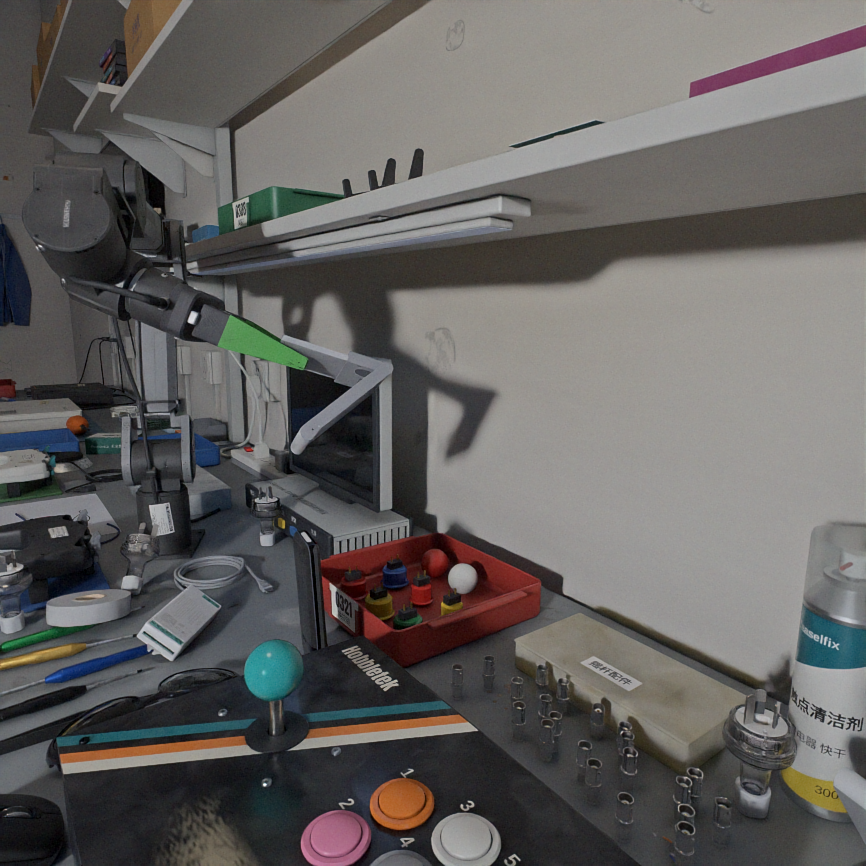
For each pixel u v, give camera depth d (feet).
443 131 2.720
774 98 0.852
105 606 2.031
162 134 4.390
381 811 1.036
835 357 1.573
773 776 1.445
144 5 3.459
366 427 2.700
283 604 2.268
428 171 2.835
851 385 1.551
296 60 3.318
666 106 0.981
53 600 2.084
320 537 2.599
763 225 1.680
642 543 2.104
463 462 2.852
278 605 2.260
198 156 5.026
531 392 2.453
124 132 5.400
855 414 1.550
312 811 1.046
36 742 1.524
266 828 1.010
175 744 1.204
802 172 1.176
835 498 1.607
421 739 1.226
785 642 1.750
